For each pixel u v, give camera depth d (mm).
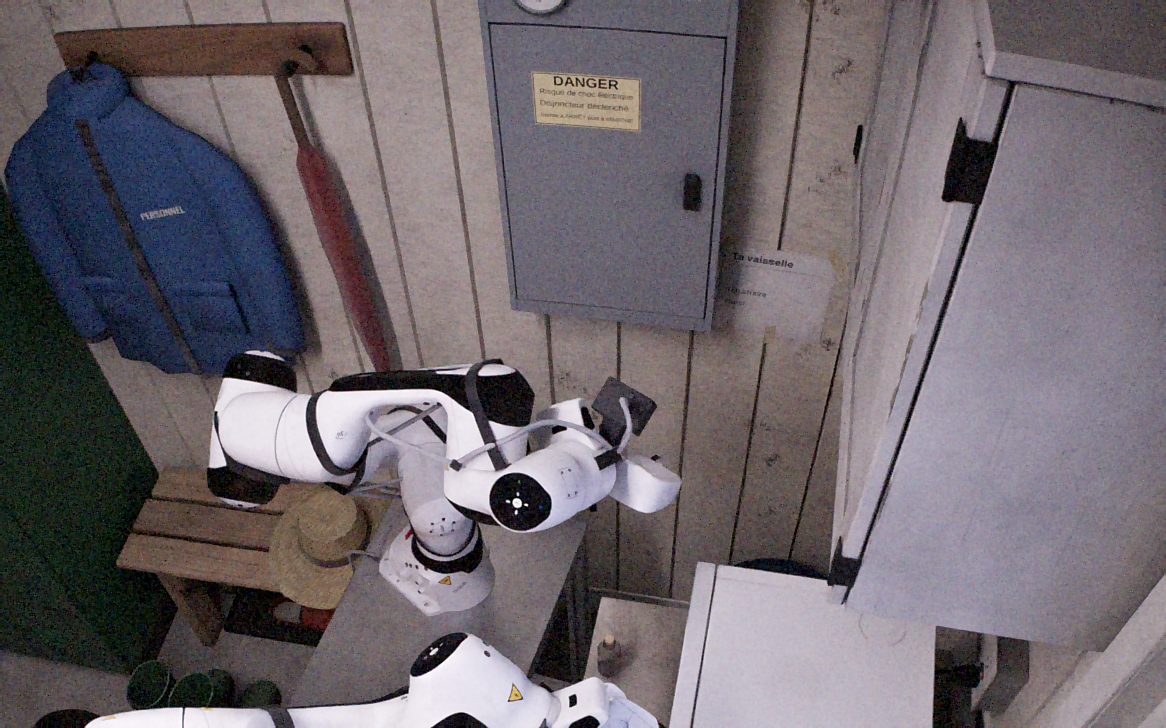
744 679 1429
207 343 2077
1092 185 627
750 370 1980
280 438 1272
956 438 868
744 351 1940
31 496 2216
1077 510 906
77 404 2325
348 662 1882
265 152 1754
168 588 2637
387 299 2022
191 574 2493
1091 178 623
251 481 1384
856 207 1401
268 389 1386
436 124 1640
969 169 646
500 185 1609
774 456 2180
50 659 2817
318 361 2228
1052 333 744
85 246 1884
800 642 1452
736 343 1927
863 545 1038
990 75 582
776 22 1360
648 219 1605
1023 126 606
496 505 1167
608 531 2552
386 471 2532
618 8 1302
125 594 2678
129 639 2733
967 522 960
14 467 2139
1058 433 831
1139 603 999
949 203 679
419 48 1519
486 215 1790
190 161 1673
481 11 1346
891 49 1193
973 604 1070
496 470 1202
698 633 1472
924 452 893
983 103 604
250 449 1296
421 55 1529
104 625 2600
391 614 1927
